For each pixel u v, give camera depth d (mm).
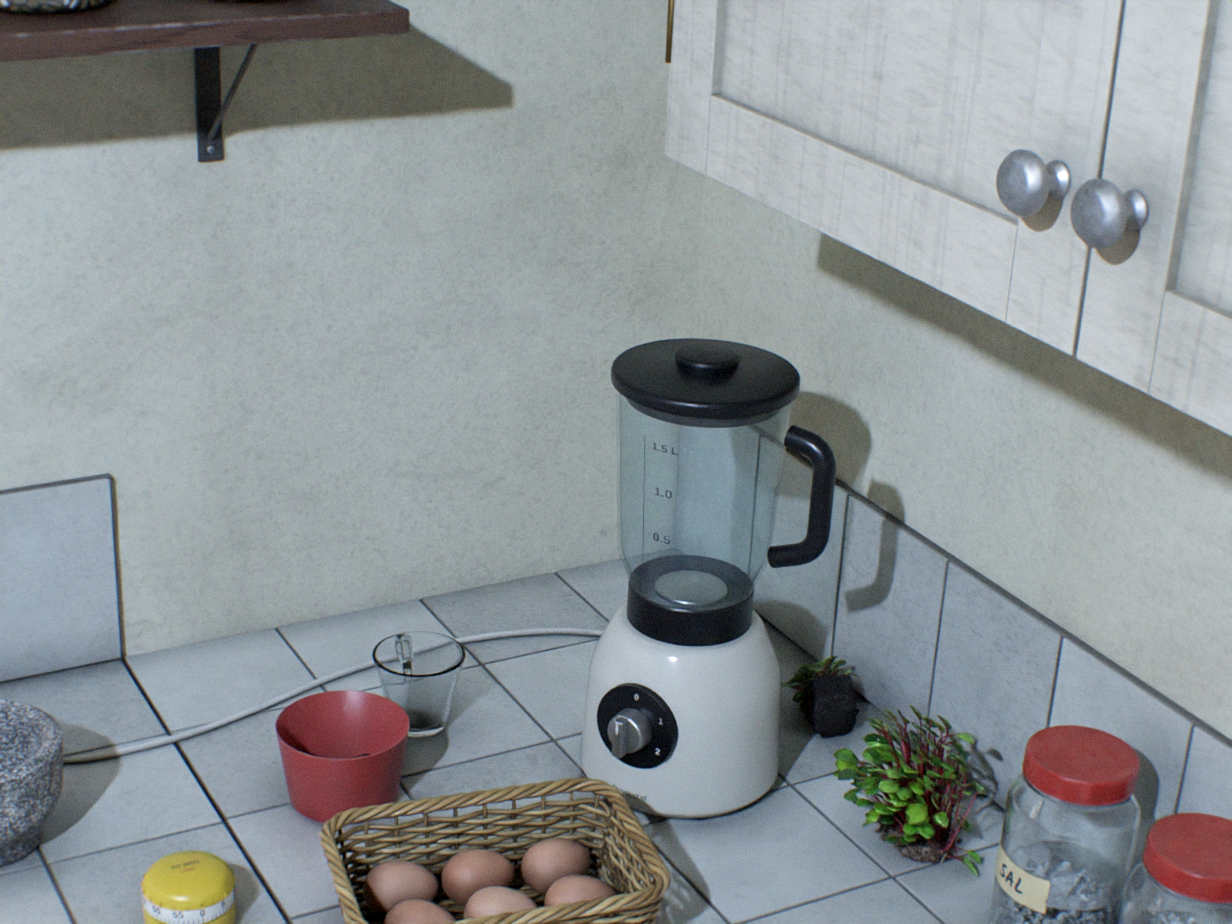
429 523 1952
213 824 1600
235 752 1698
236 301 1764
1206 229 946
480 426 1938
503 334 1911
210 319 1758
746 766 1623
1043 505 1576
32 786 1496
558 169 1871
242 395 1802
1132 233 980
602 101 1866
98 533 1772
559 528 2031
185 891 1435
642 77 1876
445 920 1428
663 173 1929
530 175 1859
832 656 1781
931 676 1729
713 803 1620
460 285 1868
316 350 1821
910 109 1135
